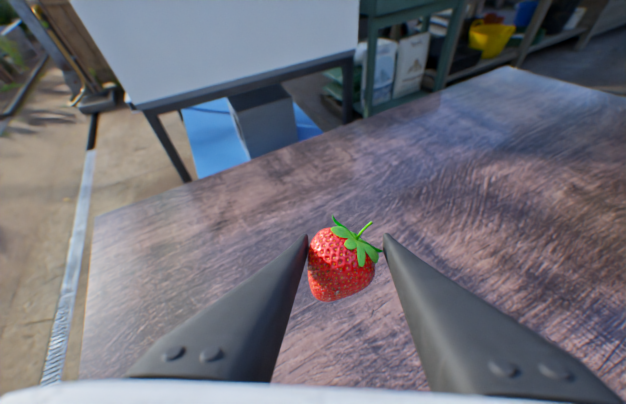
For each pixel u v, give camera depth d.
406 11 1.606
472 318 0.075
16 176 2.122
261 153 1.592
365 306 0.398
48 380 1.126
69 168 2.145
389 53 1.877
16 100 3.094
